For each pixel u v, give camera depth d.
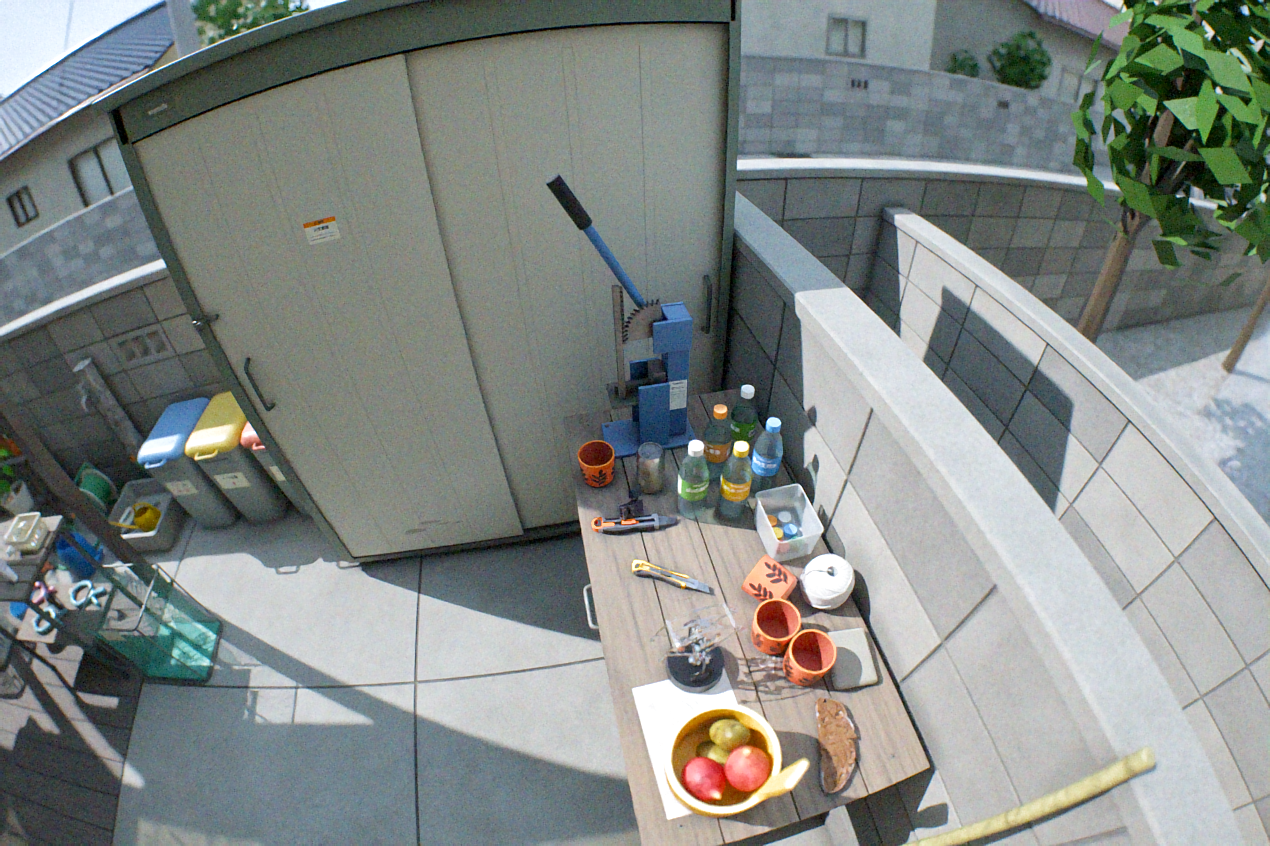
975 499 0.632
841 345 0.931
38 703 1.245
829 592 0.915
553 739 1.481
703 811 0.616
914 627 0.787
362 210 1.123
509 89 1.041
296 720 1.474
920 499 0.757
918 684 0.773
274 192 1.032
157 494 2.269
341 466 1.625
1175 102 0.796
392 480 1.712
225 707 1.469
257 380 1.347
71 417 1.954
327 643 1.728
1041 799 0.396
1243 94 0.636
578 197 1.245
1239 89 0.624
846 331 0.959
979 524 0.605
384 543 1.924
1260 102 0.530
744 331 1.459
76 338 1.711
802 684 0.837
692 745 0.768
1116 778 0.309
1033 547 0.558
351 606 1.861
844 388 0.962
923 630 0.760
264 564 2.001
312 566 2.004
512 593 1.916
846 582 0.920
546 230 1.287
